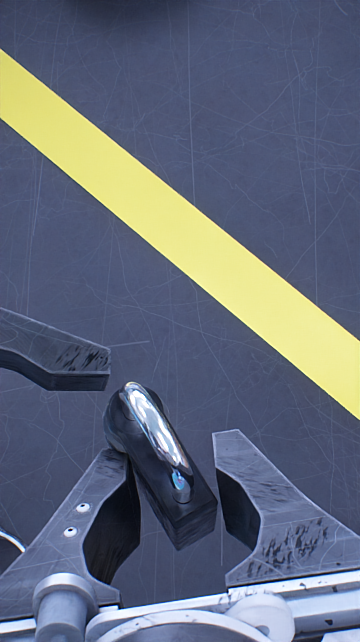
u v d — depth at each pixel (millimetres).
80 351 346
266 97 660
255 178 642
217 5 685
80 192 648
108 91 671
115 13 690
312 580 269
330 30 672
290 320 609
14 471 593
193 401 598
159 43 679
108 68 676
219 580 564
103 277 628
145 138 657
